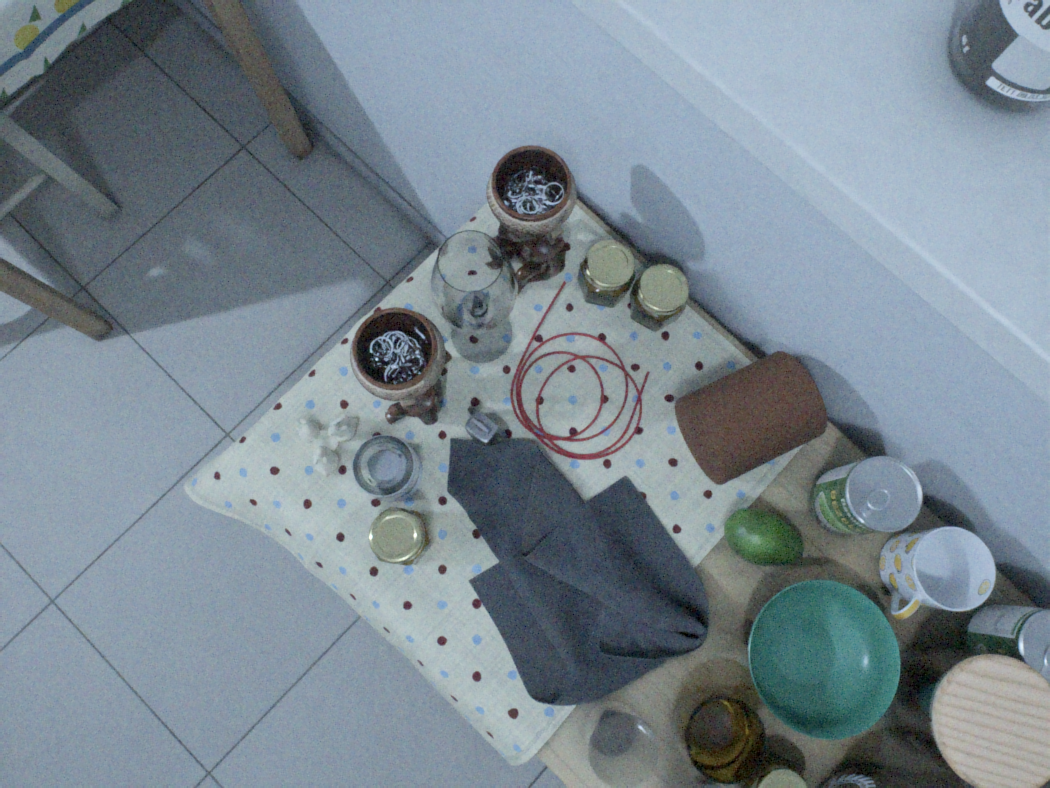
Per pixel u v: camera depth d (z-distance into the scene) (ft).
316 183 5.763
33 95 5.864
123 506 5.262
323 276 5.621
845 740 2.729
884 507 2.542
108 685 5.031
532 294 3.034
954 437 2.503
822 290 2.422
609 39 2.251
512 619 2.782
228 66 5.944
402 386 2.282
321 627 5.129
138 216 5.684
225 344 5.503
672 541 2.841
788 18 0.948
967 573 2.727
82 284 5.571
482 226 3.081
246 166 5.784
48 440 5.342
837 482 2.650
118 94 5.879
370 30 3.568
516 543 2.804
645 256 3.212
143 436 5.360
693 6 0.949
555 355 2.986
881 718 2.746
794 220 2.252
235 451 2.892
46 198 5.699
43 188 5.714
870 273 2.176
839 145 0.915
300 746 4.979
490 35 2.760
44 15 3.415
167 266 5.613
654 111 2.360
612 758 2.703
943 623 2.816
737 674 2.767
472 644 2.757
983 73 0.889
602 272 2.830
